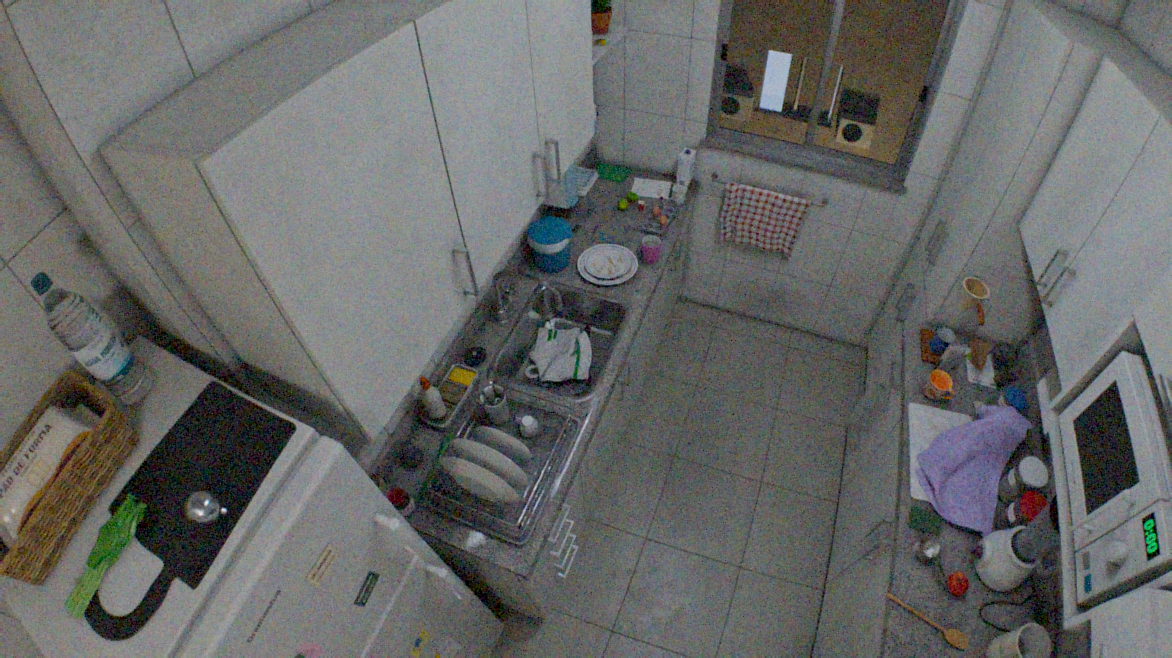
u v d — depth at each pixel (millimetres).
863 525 1855
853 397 2810
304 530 750
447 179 1041
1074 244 1165
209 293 807
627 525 2398
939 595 1315
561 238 2095
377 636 1034
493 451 1407
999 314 1819
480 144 1120
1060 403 1023
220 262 695
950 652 1202
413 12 825
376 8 868
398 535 943
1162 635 475
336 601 865
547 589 1869
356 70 717
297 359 847
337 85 693
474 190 1153
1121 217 957
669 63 2245
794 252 2746
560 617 2125
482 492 1464
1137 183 898
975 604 1281
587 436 1727
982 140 1705
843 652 1564
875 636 1371
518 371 2104
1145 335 752
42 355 776
